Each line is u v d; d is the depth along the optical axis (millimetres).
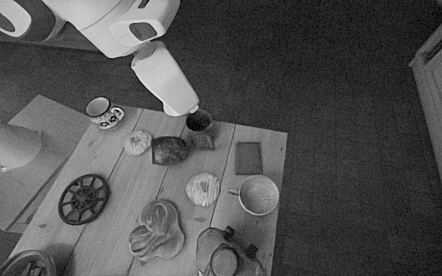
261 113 1817
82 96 2055
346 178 1498
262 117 1796
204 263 388
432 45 1757
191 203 600
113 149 702
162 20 237
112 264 536
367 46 2142
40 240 575
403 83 1881
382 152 1575
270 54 2167
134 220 586
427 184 1439
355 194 1440
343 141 1640
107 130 741
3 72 2324
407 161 1528
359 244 1293
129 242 530
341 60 2066
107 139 723
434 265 1212
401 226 1325
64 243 568
